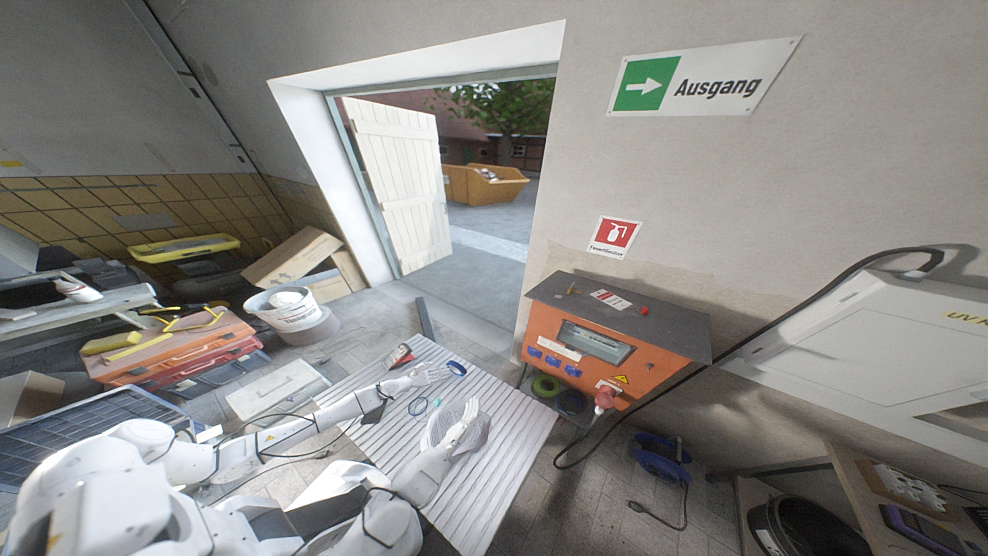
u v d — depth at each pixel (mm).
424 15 766
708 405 1088
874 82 429
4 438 879
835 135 484
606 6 547
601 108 662
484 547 652
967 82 387
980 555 605
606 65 606
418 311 2409
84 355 1266
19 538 295
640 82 588
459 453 788
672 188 683
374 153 2132
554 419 979
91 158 1823
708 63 515
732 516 1178
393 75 1182
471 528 690
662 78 564
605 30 571
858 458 803
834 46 429
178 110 2011
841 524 873
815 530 932
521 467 831
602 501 1200
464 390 1073
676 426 1301
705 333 698
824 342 609
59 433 960
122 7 1653
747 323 787
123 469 372
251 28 1258
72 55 1605
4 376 1597
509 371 1877
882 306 513
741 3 454
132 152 1941
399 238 2780
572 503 1186
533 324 977
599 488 1246
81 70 1649
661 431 1402
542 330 967
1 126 1545
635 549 1059
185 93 1998
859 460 782
